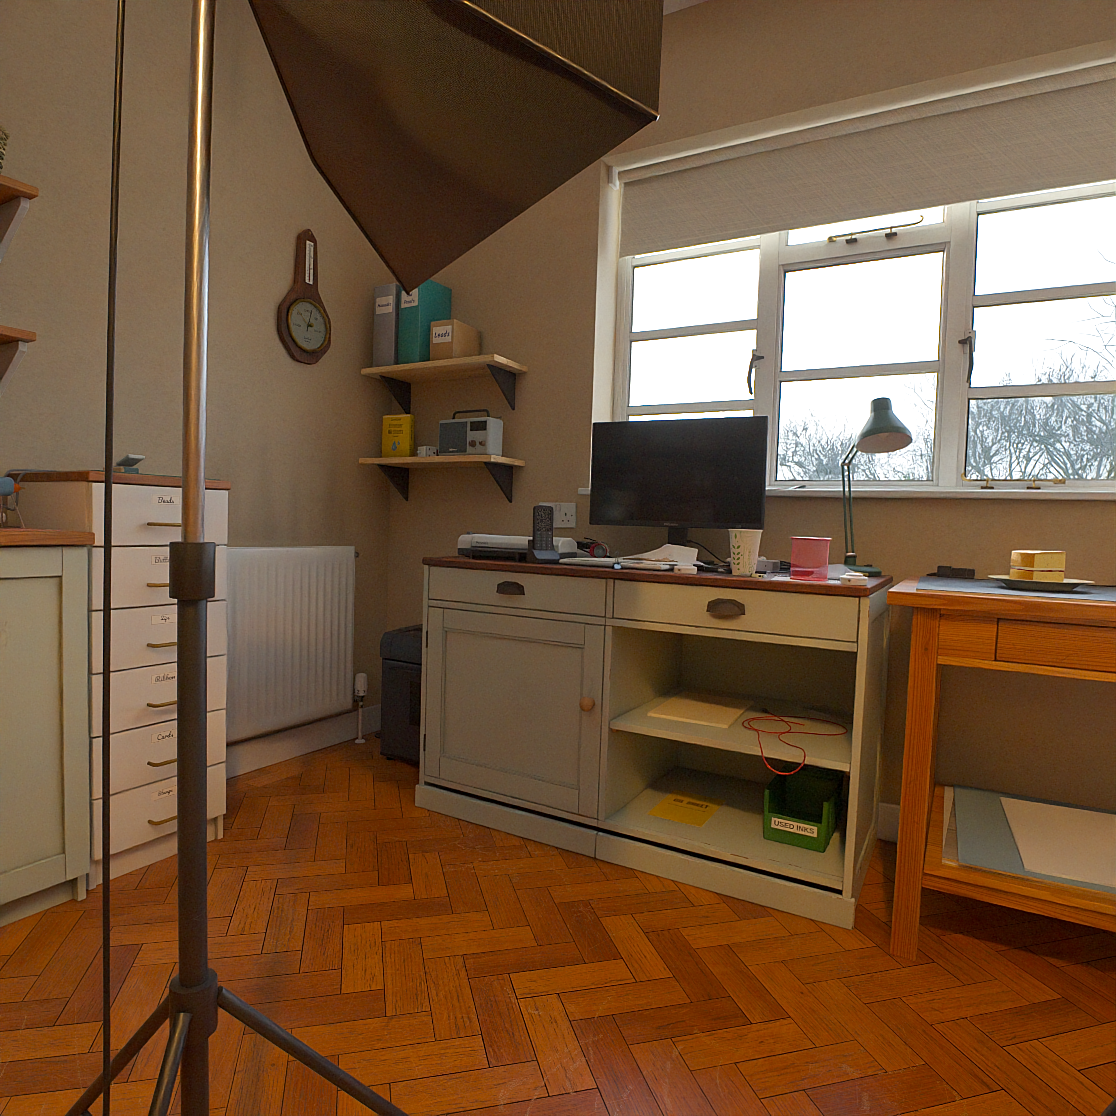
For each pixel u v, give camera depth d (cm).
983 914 160.1
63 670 146.3
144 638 164.3
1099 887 128.7
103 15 184.3
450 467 272.8
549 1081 108.2
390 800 216.8
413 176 77.3
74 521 155.8
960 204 200.0
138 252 196.8
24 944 136.6
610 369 252.3
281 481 243.0
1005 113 188.8
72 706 148.2
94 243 186.6
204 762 65.2
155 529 165.3
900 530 196.0
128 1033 114.4
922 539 193.3
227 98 216.9
